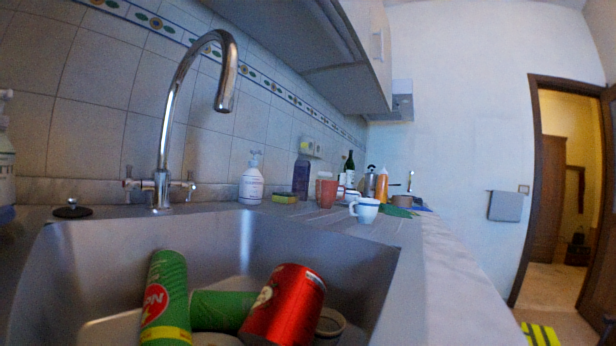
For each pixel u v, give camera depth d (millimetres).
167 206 345
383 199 899
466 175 1451
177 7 361
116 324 206
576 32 601
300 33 549
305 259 381
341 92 970
